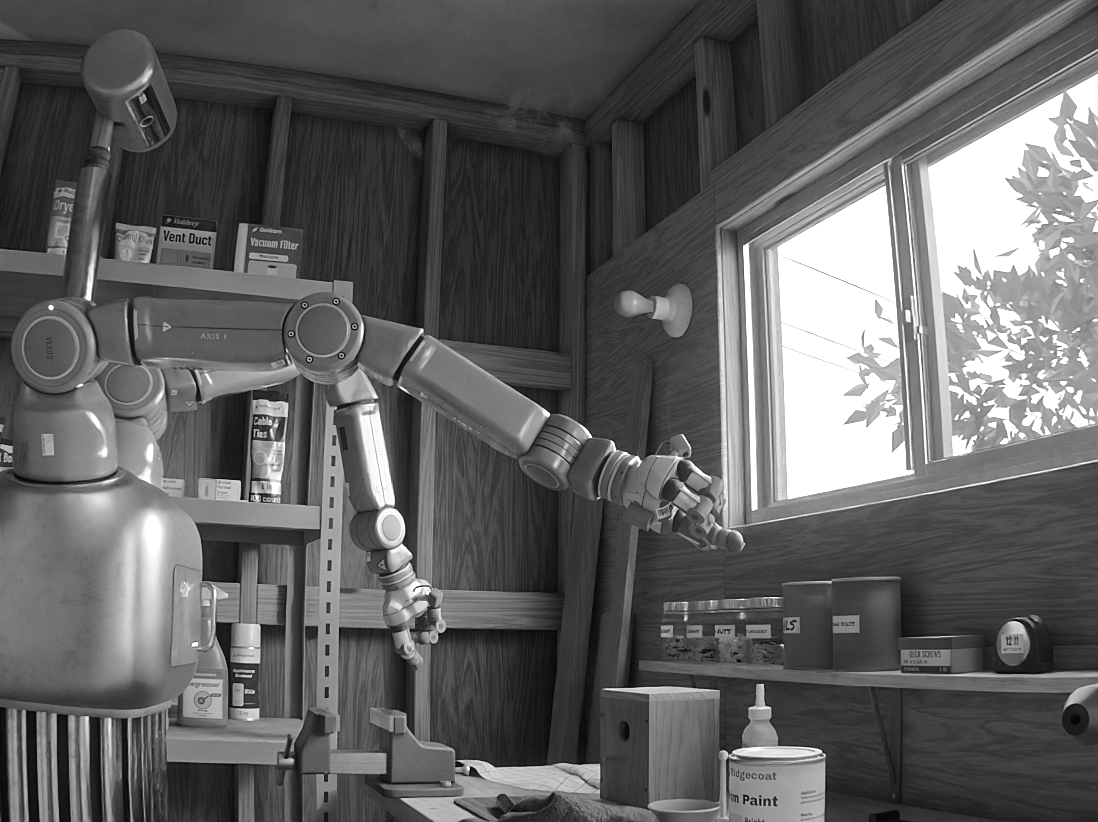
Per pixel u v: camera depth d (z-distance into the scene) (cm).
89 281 137.2
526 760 248.5
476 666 248.3
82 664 112.4
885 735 142.7
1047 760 116.0
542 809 115.3
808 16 194.6
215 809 219.0
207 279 185.3
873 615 138.5
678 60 230.8
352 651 237.9
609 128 265.4
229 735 179.1
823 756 107.2
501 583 254.5
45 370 114.1
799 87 194.0
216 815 218.8
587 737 244.0
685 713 148.9
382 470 169.7
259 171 249.7
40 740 113.4
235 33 229.7
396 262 259.1
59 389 115.1
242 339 118.7
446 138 260.6
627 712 150.5
